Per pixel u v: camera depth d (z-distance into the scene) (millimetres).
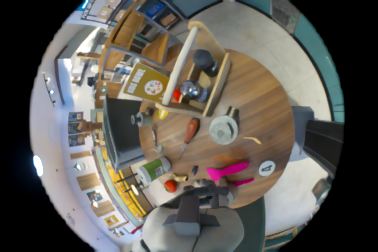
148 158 390
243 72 162
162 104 122
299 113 291
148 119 319
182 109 138
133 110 595
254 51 594
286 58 379
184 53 100
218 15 669
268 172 136
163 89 254
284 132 119
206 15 764
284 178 463
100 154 2092
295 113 316
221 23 695
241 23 549
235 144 188
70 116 1327
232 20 596
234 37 672
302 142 266
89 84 1558
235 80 176
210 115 211
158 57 689
